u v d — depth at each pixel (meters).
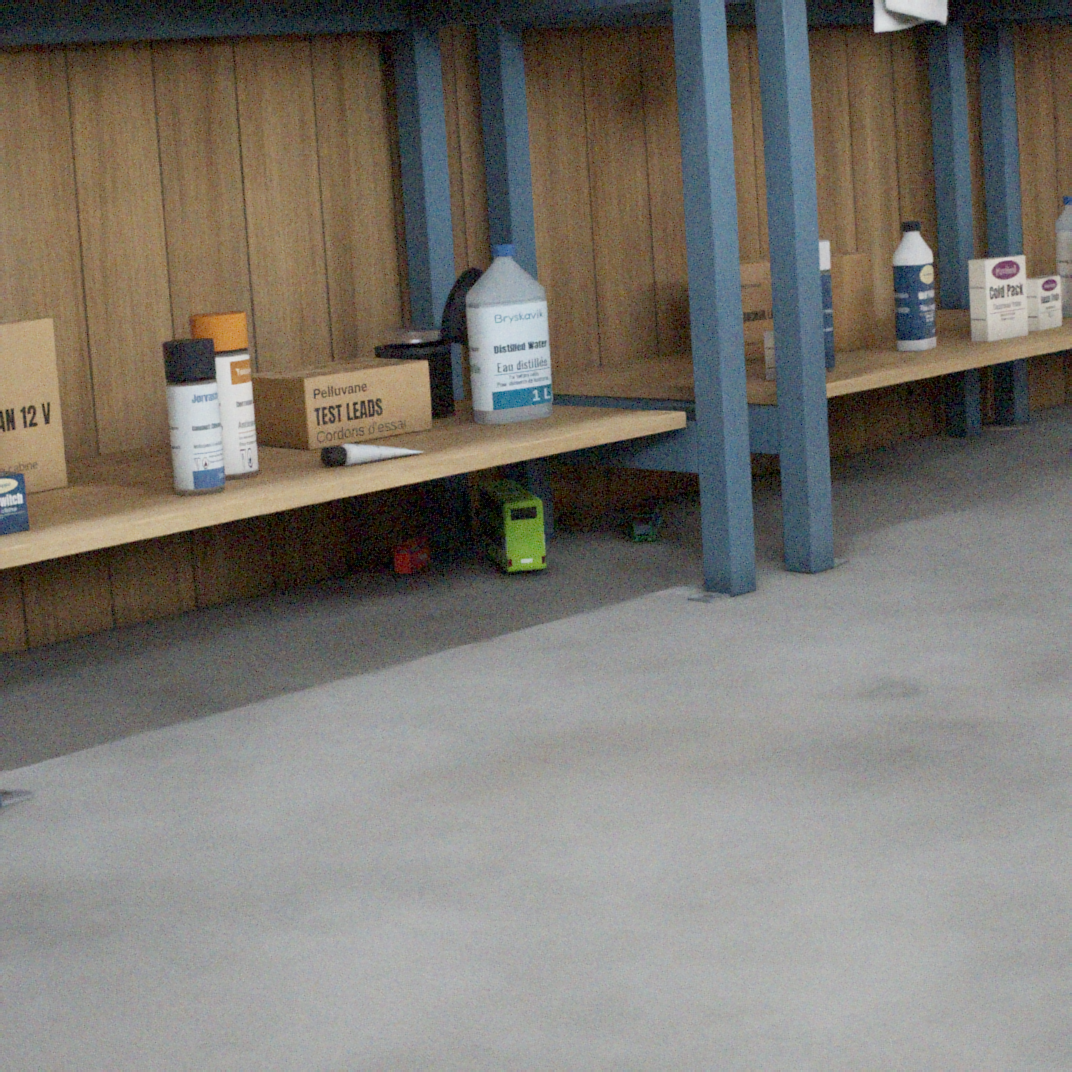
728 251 2.985
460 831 2.097
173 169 3.119
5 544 2.344
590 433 2.918
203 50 3.139
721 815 2.092
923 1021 1.577
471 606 3.096
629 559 3.354
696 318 3.007
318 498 2.609
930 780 2.152
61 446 2.717
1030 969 1.657
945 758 2.221
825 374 3.148
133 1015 1.686
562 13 3.134
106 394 3.069
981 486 3.785
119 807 2.240
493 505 3.327
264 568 3.282
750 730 2.376
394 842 2.076
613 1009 1.644
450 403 3.157
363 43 3.343
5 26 2.815
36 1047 1.630
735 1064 1.530
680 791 2.177
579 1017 1.633
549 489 3.554
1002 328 3.715
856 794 2.126
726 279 2.986
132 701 2.677
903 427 4.352
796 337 3.112
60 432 2.715
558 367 3.678
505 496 3.292
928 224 4.369
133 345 3.094
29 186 2.958
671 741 2.355
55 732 2.552
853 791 2.136
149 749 2.455
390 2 3.262
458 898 1.911
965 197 4.296
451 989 1.704
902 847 1.962
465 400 3.539
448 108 3.471
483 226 3.540
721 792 2.164
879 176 4.248
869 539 3.385
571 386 3.494
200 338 2.605
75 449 3.039
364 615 3.082
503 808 2.160
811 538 3.151
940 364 3.452
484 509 3.404
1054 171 4.676
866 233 4.231
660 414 3.034
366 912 1.890
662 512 3.664
